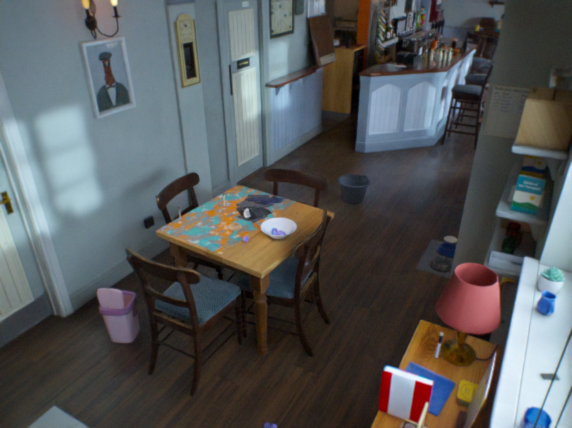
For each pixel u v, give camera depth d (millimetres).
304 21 5924
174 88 3870
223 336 3230
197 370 2759
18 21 2648
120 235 3727
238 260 2712
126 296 3217
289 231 2949
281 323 3342
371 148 6347
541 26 2431
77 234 3356
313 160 6123
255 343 3168
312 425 2601
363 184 5073
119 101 3388
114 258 3729
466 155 6239
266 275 2752
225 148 5066
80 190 3289
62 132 3057
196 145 4249
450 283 1725
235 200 3403
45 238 3113
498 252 2351
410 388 1536
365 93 6000
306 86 6370
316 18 6035
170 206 4178
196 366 2749
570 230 1818
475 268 1773
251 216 3123
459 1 11088
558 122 1902
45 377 2920
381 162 6043
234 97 5037
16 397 2787
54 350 3125
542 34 2444
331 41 6403
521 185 2085
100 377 2917
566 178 1745
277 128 5942
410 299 3571
